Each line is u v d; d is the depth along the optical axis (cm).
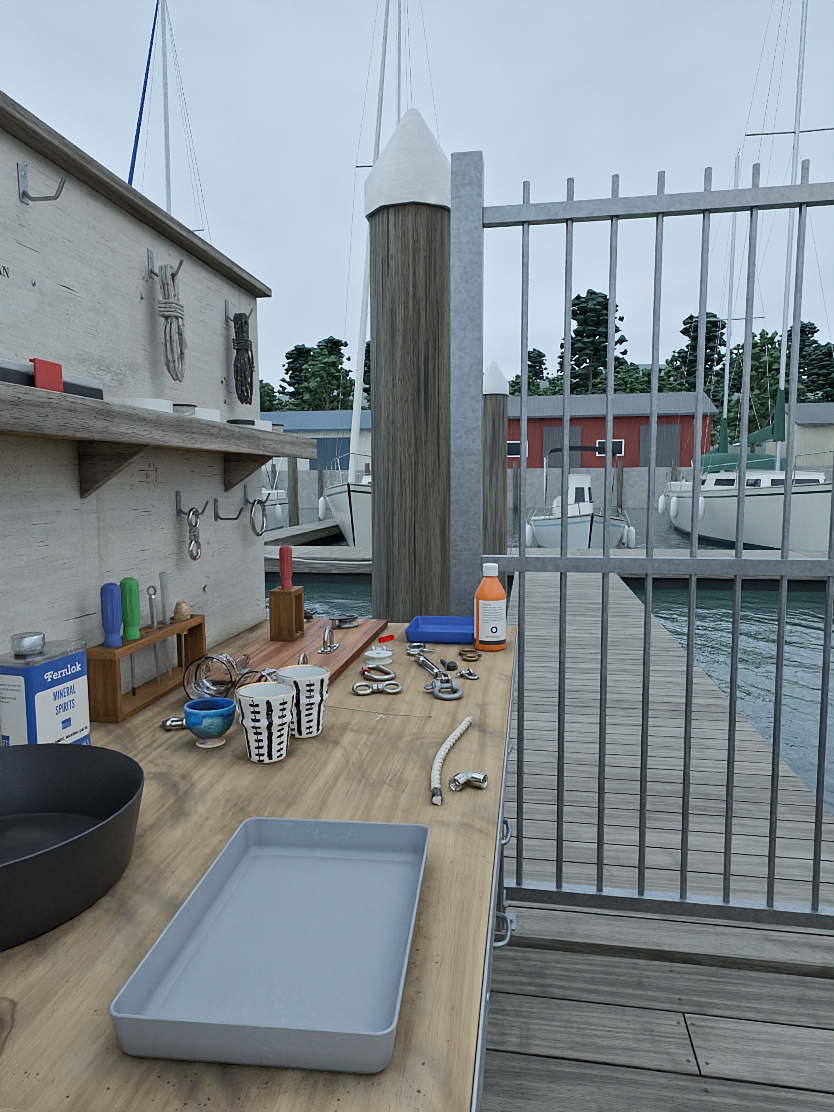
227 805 86.3
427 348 227.5
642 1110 151.7
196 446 122.8
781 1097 155.1
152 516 140.4
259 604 196.2
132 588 122.1
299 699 106.4
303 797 88.3
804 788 306.2
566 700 427.5
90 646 121.2
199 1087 46.6
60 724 95.2
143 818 83.2
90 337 120.4
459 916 64.2
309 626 182.1
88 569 120.4
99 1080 47.2
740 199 180.1
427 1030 51.1
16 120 98.6
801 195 177.9
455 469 195.7
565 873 240.8
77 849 62.5
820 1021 176.3
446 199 223.7
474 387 192.7
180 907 59.8
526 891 206.8
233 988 55.1
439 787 89.4
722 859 249.5
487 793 89.1
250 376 176.5
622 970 193.9
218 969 57.2
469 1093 46.0
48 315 110.1
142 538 136.9
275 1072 47.7
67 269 114.5
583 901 204.5
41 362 86.0
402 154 222.5
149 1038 48.1
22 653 92.0
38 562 108.3
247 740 98.9
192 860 73.9
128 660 132.7
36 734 91.7
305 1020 51.8
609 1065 163.8
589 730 376.5
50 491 110.8
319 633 173.7
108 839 65.9
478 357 191.8
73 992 55.2
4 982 56.5
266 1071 47.7
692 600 192.7
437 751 102.8
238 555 181.7
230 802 87.1
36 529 107.8
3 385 78.2
